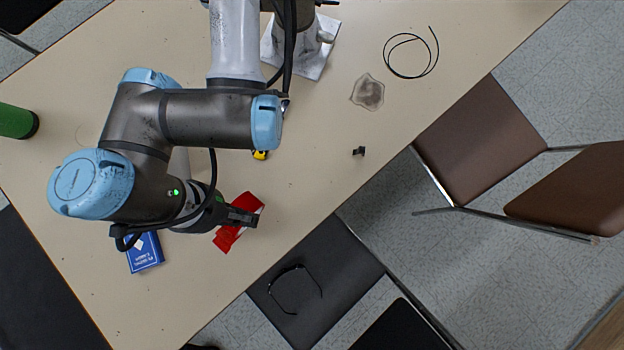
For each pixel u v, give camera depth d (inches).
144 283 20.80
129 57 23.55
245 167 22.09
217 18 8.65
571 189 22.85
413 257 49.16
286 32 10.16
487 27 23.85
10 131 20.83
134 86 9.43
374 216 50.26
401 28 23.86
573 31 55.61
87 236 21.33
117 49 23.67
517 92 53.72
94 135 22.54
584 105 53.27
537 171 51.39
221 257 21.06
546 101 53.42
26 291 48.30
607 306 47.81
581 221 19.29
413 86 23.07
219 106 9.07
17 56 55.25
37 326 47.44
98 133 22.56
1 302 48.03
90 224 21.47
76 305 47.93
